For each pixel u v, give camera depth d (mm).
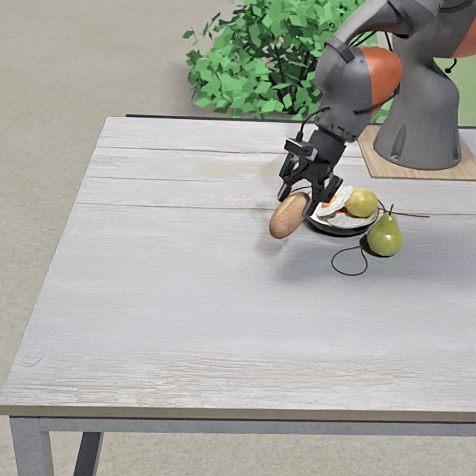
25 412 1066
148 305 1280
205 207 1597
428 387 1134
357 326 1258
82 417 1089
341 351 1198
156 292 1315
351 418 1093
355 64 1333
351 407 1088
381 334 1242
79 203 1584
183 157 1813
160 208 1583
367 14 1334
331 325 1257
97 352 1166
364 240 1503
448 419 1100
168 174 1727
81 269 1366
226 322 1249
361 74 1329
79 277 1343
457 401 1110
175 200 1618
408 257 1460
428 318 1288
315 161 1397
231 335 1220
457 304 1329
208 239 1482
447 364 1183
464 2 1551
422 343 1227
